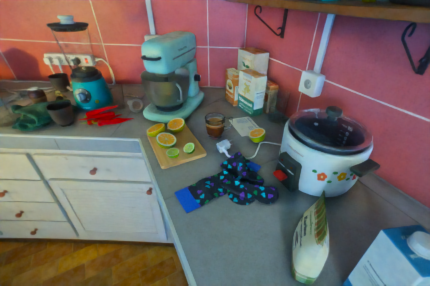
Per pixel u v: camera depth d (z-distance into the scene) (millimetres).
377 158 732
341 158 556
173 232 566
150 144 875
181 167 768
